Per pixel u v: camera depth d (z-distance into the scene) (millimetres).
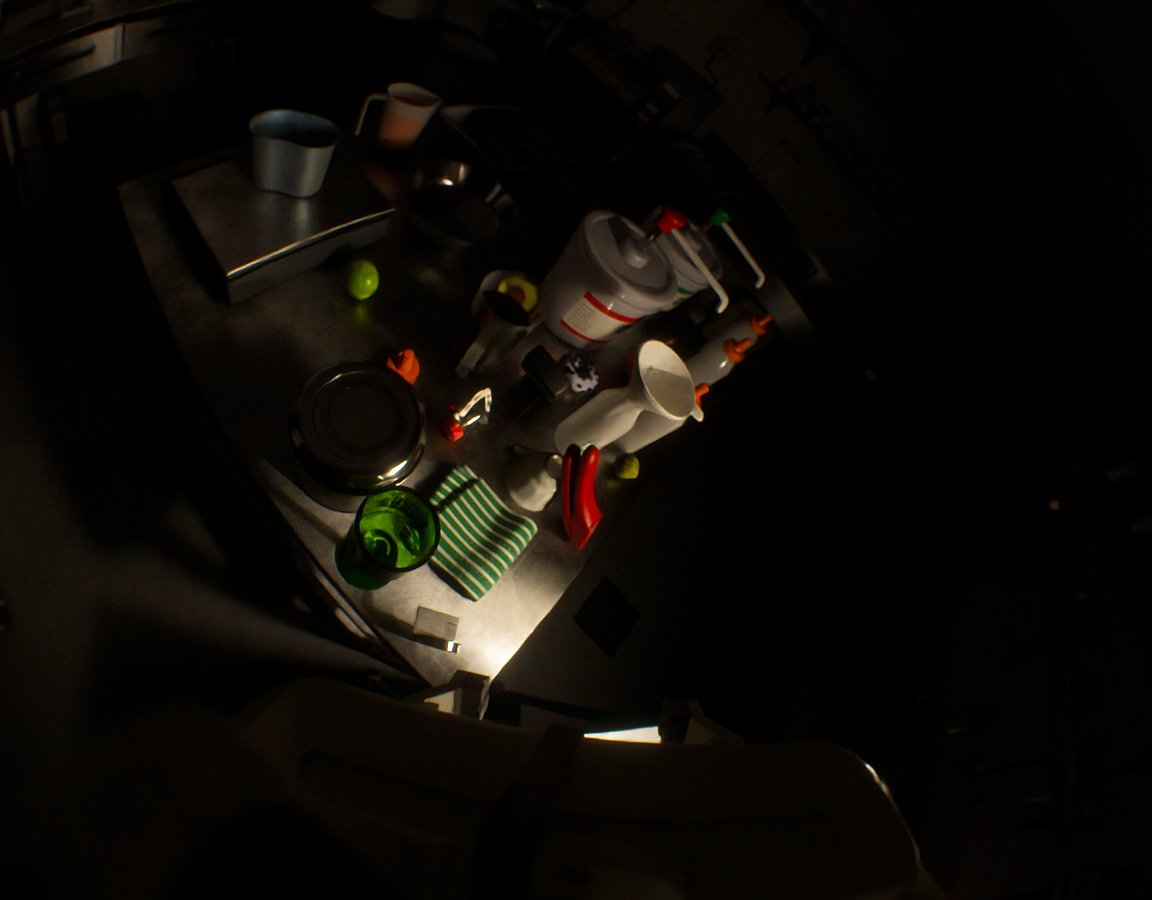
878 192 1685
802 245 2222
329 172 549
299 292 548
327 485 409
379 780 87
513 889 58
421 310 665
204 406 1099
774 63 1684
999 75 901
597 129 2479
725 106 1990
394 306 638
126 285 981
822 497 2743
